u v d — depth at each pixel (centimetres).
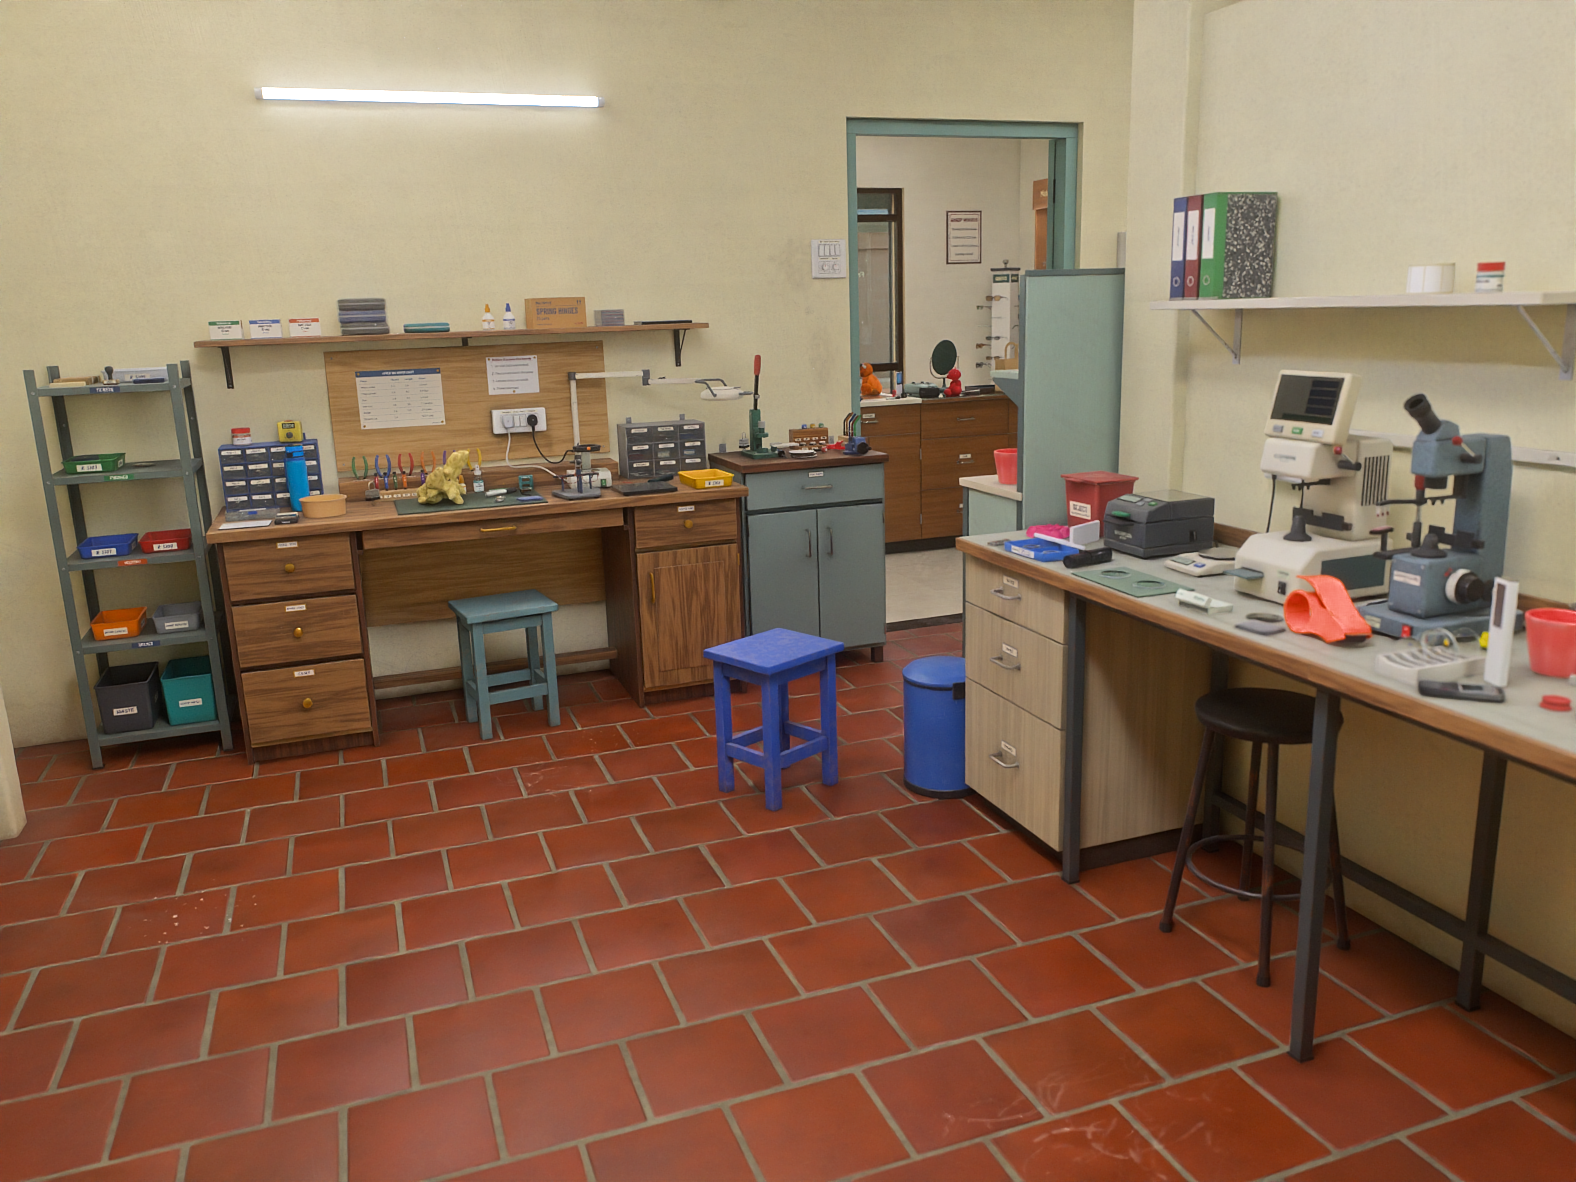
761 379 486.2
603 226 452.0
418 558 450.7
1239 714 251.9
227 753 407.2
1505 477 217.7
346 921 290.7
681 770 379.1
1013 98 499.1
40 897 308.1
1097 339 332.1
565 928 284.0
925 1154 205.1
